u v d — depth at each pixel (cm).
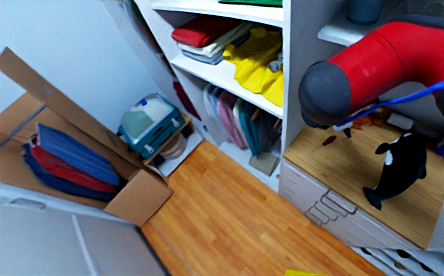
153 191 161.5
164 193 170.5
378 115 80.0
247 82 72.5
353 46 21.0
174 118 151.9
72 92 121.9
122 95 155.0
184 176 189.6
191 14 91.7
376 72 19.0
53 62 103.7
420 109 69.0
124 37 130.3
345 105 21.7
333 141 79.1
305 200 110.9
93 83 130.7
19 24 82.2
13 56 79.0
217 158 192.0
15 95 95.9
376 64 18.7
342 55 21.7
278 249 134.9
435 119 66.6
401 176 56.9
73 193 111.9
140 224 163.7
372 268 111.6
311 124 35.1
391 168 60.4
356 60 20.0
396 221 56.5
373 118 76.1
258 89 67.3
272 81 66.6
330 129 82.6
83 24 105.7
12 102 96.2
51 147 96.1
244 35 88.3
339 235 113.8
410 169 57.1
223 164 186.8
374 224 66.5
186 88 118.5
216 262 139.6
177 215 168.7
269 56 74.5
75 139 137.2
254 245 140.7
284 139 72.3
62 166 100.2
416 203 57.5
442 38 13.9
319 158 76.8
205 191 175.8
